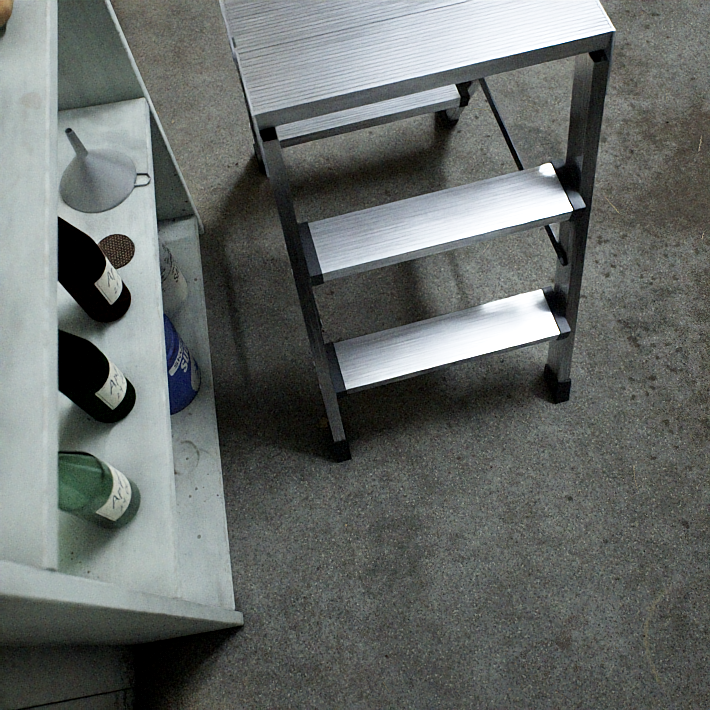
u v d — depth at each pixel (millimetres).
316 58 860
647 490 1261
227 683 1165
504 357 1376
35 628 637
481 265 1461
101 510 769
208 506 1204
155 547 847
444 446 1310
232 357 1402
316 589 1218
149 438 902
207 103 1670
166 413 917
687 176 1528
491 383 1356
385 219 1013
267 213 1536
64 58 1042
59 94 1103
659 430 1304
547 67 1669
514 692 1141
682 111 1599
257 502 1283
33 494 513
